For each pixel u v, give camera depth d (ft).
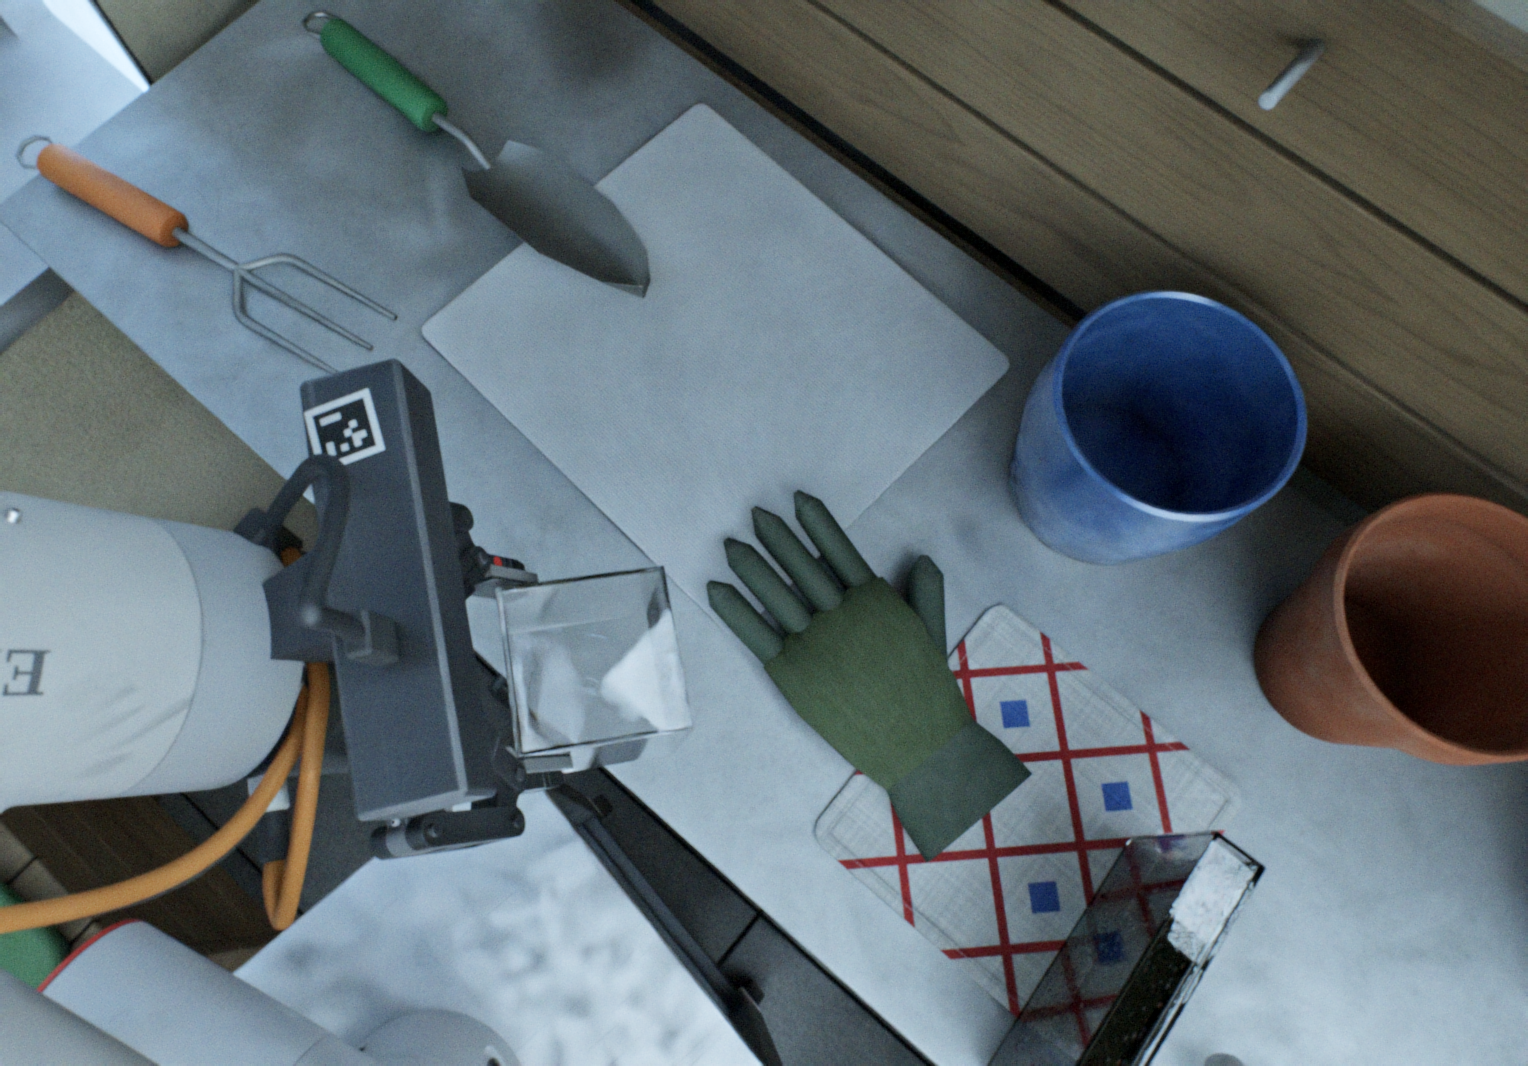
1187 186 1.895
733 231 2.375
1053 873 1.979
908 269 2.375
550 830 2.598
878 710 1.984
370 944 2.509
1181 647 2.125
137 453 3.471
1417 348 1.822
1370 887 1.992
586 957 2.512
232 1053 1.854
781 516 2.171
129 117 2.450
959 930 1.944
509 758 1.361
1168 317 1.966
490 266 2.352
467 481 2.196
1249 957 1.949
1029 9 1.838
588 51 2.538
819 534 2.110
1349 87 1.556
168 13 2.538
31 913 0.798
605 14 2.573
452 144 2.448
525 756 1.399
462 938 2.518
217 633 0.908
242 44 2.520
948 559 2.169
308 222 2.376
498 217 2.286
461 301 2.305
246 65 2.502
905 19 2.054
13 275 2.586
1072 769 2.038
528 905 2.544
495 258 2.359
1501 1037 1.918
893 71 2.187
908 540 2.180
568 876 2.566
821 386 2.263
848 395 2.258
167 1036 1.843
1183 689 2.099
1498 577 1.872
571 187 2.389
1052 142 2.036
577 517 2.178
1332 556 1.791
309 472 0.921
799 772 2.031
